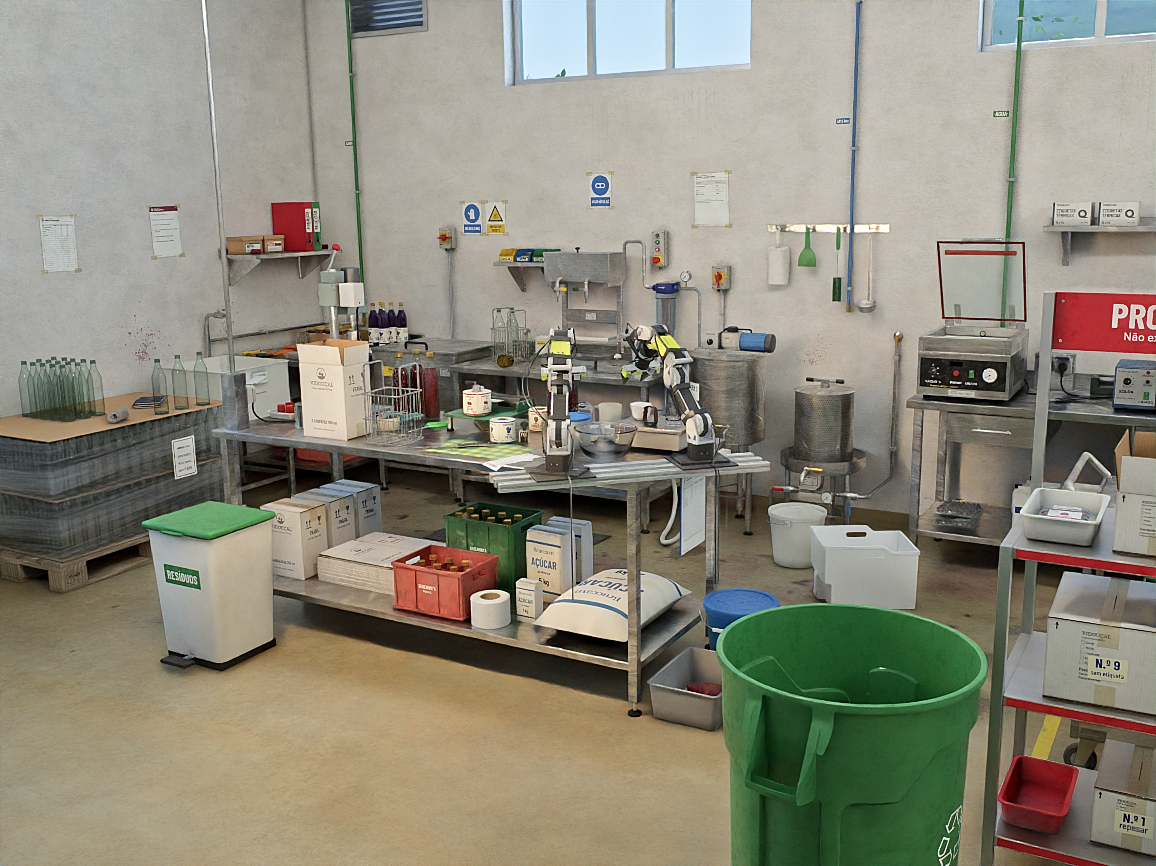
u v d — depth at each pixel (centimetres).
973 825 336.5
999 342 521.6
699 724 398.8
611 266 658.1
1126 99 536.2
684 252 662.2
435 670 452.2
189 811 351.0
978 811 344.0
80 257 635.1
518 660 460.7
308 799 356.9
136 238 666.3
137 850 330.4
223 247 473.0
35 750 391.6
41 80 605.3
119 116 649.0
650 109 656.2
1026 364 563.1
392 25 736.0
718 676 430.9
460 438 462.3
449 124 726.3
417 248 756.9
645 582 447.9
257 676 449.2
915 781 245.7
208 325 711.9
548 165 696.2
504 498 706.1
